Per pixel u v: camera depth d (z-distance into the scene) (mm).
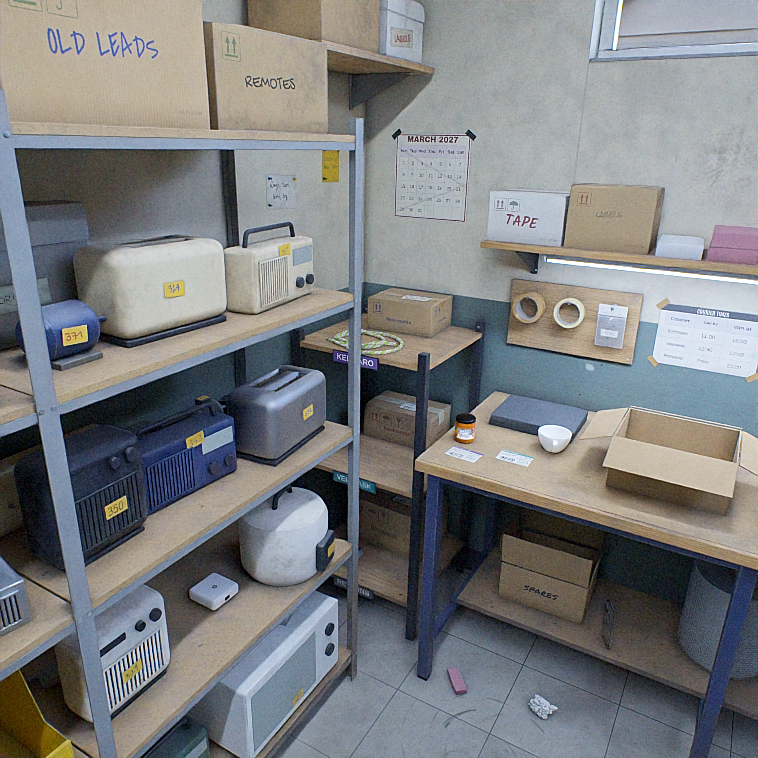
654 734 2003
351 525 1980
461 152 2236
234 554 1932
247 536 1754
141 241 1297
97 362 1150
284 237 1641
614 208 1812
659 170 1941
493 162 2191
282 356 2222
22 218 894
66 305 1127
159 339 1284
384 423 2508
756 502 1702
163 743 1636
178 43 1131
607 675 2224
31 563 1238
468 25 2101
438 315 2301
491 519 2537
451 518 2729
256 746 1742
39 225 1219
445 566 2525
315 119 1500
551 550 2122
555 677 2211
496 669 2239
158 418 1781
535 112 2074
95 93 1017
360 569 2495
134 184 1565
